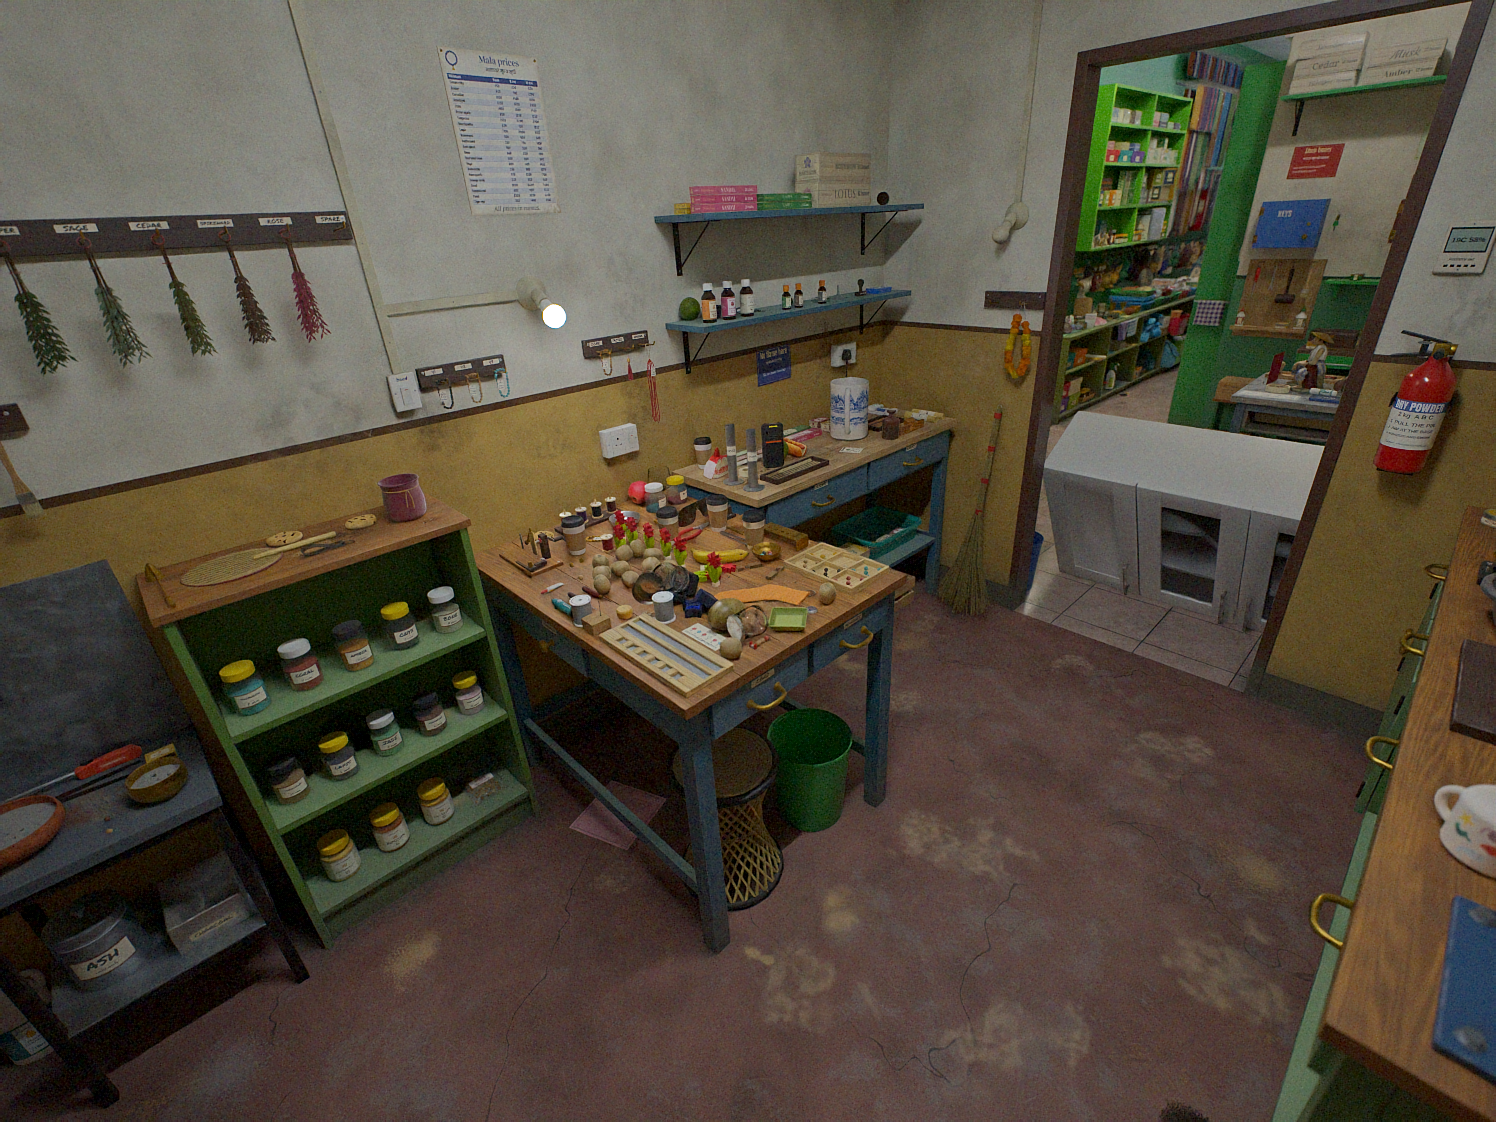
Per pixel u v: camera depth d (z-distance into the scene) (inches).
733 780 67.48
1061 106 90.86
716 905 65.20
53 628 56.76
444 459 75.28
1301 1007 60.86
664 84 80.56
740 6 84.54
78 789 58.25
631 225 82.80
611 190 79.77
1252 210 171.14
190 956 60.79
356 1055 61.17
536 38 69.58
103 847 52.61
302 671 63.33
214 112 54.78
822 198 93.41
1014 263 102.14
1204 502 98.78
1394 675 86.10
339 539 64.32
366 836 77.58
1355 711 90.46
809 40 93.26
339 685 64.86
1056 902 71.18
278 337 61.86
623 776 90.63
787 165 96.81
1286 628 92.92
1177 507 102.75
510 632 84.53
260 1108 57.78
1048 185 95.23
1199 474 101.40
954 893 72.70
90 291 52.84
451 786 83.97
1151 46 81.86
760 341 102.87
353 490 69.81
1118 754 89.75
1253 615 110.98
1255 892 71.08
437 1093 58.14
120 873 65.26
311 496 67.33
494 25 66.65
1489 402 72.15
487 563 78.18
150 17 50.94
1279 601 92.21
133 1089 59.59
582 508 85.95
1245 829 78.18
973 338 110.80
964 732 94.98
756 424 107.32
